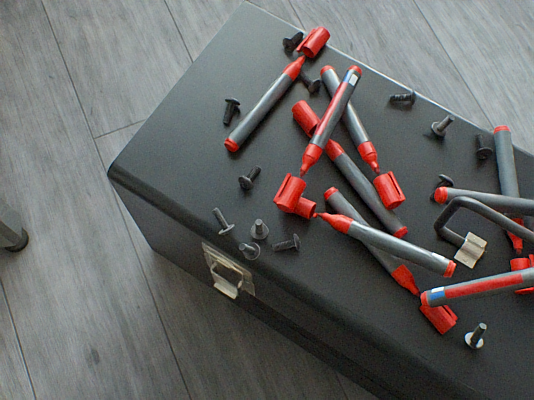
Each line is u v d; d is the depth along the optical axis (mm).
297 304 536
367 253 518
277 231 526
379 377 596
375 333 497
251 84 573
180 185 541
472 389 481
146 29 880
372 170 527
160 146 554
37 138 825
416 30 874
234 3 893
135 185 544
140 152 552
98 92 847
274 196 536
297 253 519
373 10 886
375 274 512
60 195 797
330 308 505
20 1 899
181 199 536
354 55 862
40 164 812
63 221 785
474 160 545
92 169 809
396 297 506
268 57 583
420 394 549
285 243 515
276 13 886
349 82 539
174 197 537
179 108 566
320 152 520
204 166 547
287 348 729
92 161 813
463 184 538
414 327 498
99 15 889
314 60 581
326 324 535
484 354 490
